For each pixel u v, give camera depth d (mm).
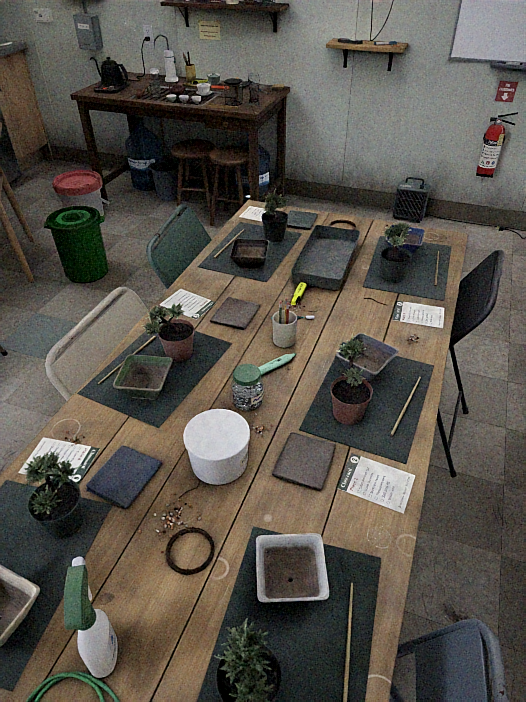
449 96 3255
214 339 1542
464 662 893
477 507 1970
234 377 1281
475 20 2968
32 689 869
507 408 2344
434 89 3261
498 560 1813
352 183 3814
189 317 1628
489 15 2932
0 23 4010
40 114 4339
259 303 1680
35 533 1078
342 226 2061
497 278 1670
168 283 1894
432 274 1791
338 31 3249
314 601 969
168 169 3993
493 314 2865
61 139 4470
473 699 842
